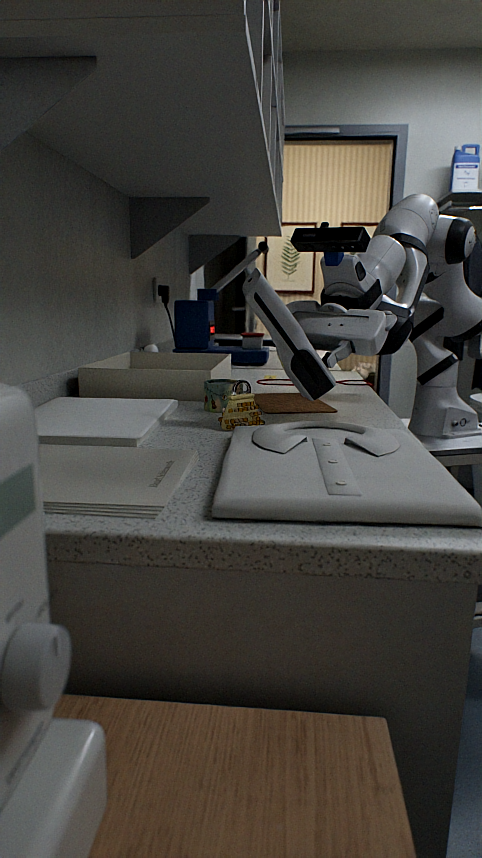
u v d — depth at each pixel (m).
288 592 0.478
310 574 0.469
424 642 0.478
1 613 0.269
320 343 0.928
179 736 0.443
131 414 0.905
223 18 0.582
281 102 2.024
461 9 2.894
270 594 0.480
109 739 0.439
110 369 1.100
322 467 0.595
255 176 1.262
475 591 0.464
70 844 0.299
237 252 3.687
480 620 1.646
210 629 0.492
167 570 0.483
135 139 0.983
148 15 0.587
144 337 1.763
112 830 0.364
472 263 3.100
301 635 0.486
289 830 0.366
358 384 1.339
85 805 0.321
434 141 3.451
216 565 0.474
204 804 0.384
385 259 0.973
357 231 0.843
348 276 0.920
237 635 0.491
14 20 0.600
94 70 0.652
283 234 5.483
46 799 0.298
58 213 1.094
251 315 2.869
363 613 0.476
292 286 5.583
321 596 0.476
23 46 0.625
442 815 0.514
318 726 0.455
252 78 0.706
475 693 1.636
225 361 1.315
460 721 0.491
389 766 0.417
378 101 3.429
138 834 0.361
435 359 1.585
